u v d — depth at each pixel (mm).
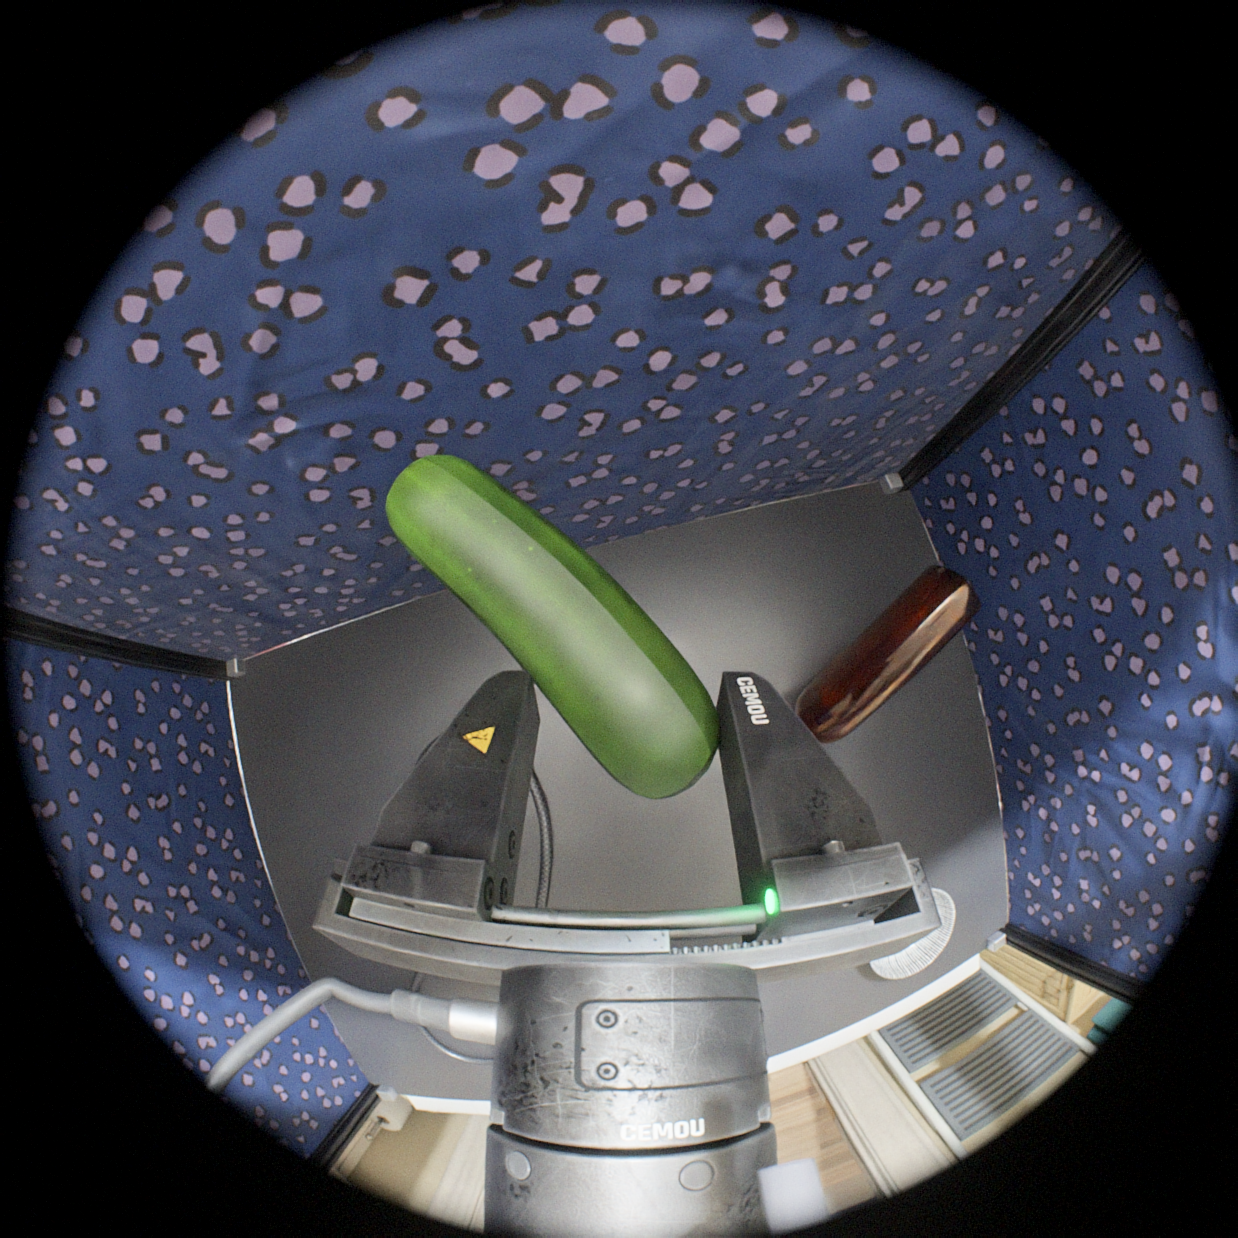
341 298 116
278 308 105
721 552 445
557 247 130
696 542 446
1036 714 328
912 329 209
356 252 101
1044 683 314
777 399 270
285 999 287
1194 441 111
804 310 189
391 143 67
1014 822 364
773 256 152
